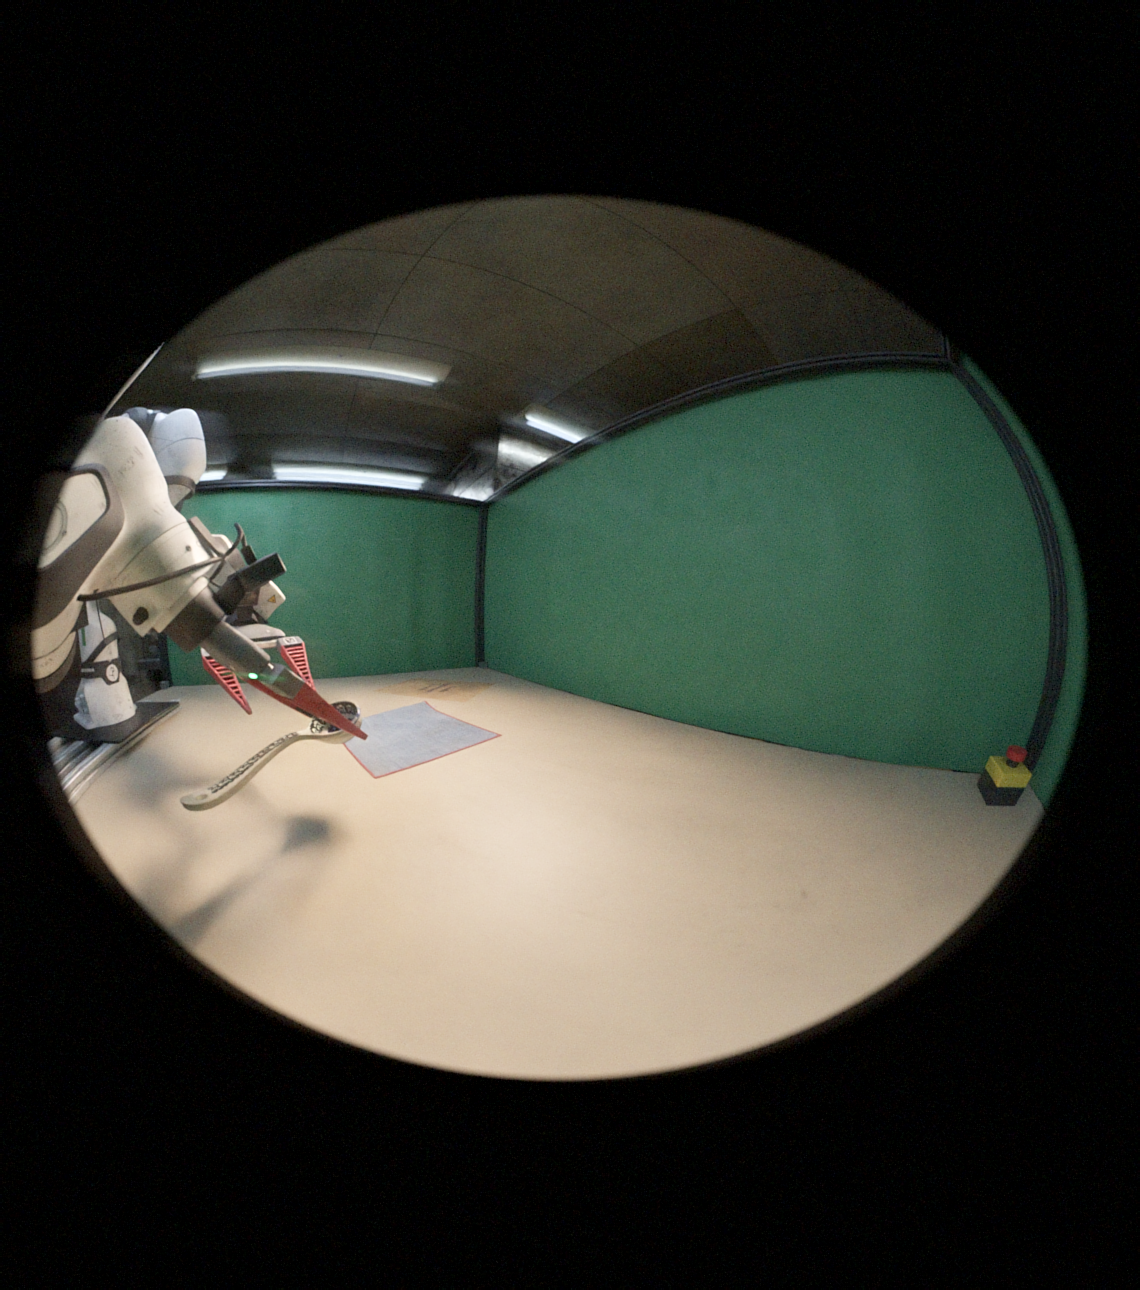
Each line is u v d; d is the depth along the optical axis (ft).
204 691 1.567
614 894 0.489
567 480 2.540
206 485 1.372
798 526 1.176
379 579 3.109
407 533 3.249
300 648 1.026
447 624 3.710
